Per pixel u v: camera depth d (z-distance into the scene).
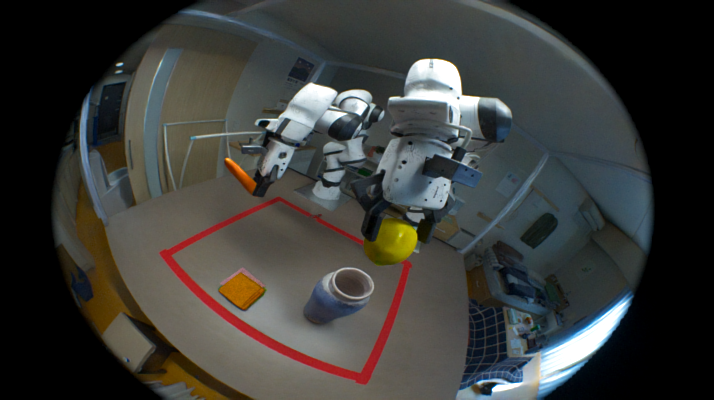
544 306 1.316
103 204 0.555
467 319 0.591
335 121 0.401
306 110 0.330
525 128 1.319
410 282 0.732
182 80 0.516
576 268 1.385
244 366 0.224
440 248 1.088
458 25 0.318
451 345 0.446
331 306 0.320
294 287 0.532
